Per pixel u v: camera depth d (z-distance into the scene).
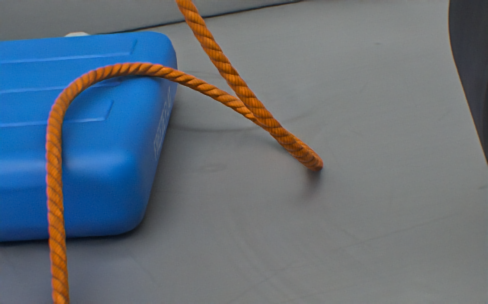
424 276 0.380
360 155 0.473
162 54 0.514
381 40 0.608
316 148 0.484
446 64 0.565
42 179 0.409
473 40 0.199
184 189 0.457
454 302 0.363
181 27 0.658
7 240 0.422
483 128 0.185
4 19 0.633
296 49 0.605
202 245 0.412
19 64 0.505
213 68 0.588
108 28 0.653
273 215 0.430
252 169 0.469
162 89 0.488
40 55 0.510
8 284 0.397
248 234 0.417
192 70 0.588
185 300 0.378
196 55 0.610
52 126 0.416
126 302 0.380
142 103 0.455
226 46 0.619
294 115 0.520
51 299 0.386
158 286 0.388
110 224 0.415
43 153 0.413
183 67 0.593
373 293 0.372
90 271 0.401
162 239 0.419
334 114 0.517
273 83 0.561
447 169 0.454
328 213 0.427
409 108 0.516
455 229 0.408
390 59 0.579
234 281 0.387
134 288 0.388
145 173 0.423
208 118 0.525
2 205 0.412
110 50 0.509
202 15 0.669
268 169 0.468
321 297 0.373
